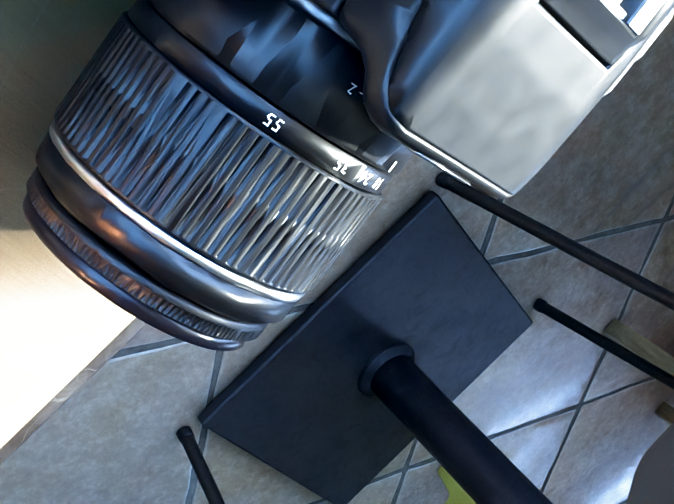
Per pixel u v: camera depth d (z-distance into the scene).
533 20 0.194
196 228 0.218
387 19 0.195
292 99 0.213
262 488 1.763
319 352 1.596
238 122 0.214
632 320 2.163
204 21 0.214
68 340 0.305
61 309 0.297
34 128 0.259
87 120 0.224
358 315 1.598
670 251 2.086
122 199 0.219
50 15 0.245
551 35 0.199
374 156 0.226
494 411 2.056
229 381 1.558
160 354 1.444
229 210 0.217
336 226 0.232
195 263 0.222
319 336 1.574
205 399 1.551
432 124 0.198
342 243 0.241
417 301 1.662
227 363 1.532
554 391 2.149
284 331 1.563
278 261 0.228
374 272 1.560
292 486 1.810
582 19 0.200
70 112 0.229
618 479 2.601
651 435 2.559
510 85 0.202
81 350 0.310
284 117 0.214
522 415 2.130
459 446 1.571
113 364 1.404
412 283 1.628
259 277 0.227
